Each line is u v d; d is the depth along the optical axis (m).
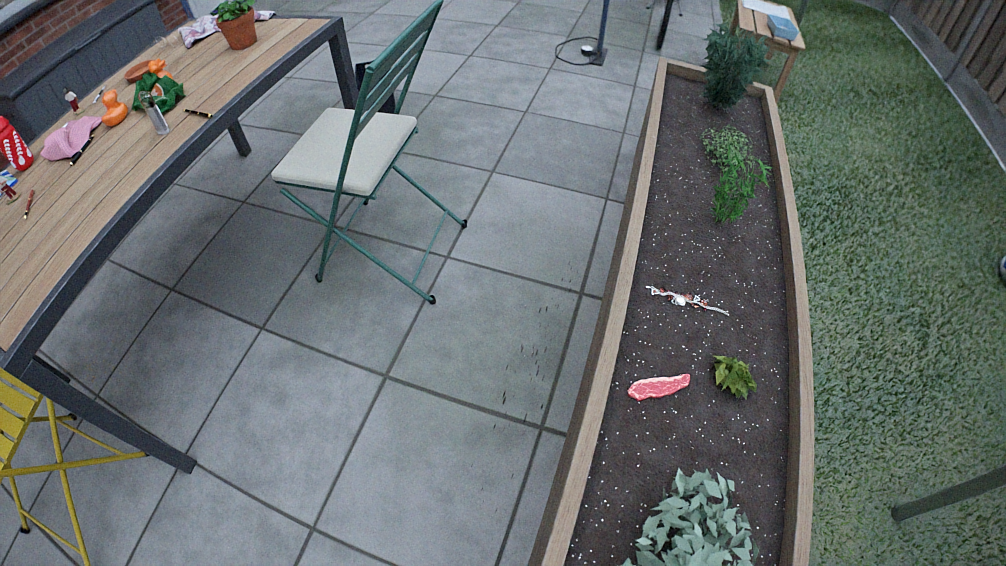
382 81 1.002
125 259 1.668
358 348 1.456
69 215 0.820
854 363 1.404
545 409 1.347
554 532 0.701
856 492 1.139
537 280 1.632
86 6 2.156
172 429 1.249
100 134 1.015
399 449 1.262
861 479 1.170
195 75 1.178
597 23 3.002
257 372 1.389
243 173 1.988
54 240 0.773
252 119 2.264
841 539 1.067
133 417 1.259
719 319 1.010
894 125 2.454
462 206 1.846
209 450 1.221
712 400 0.891
